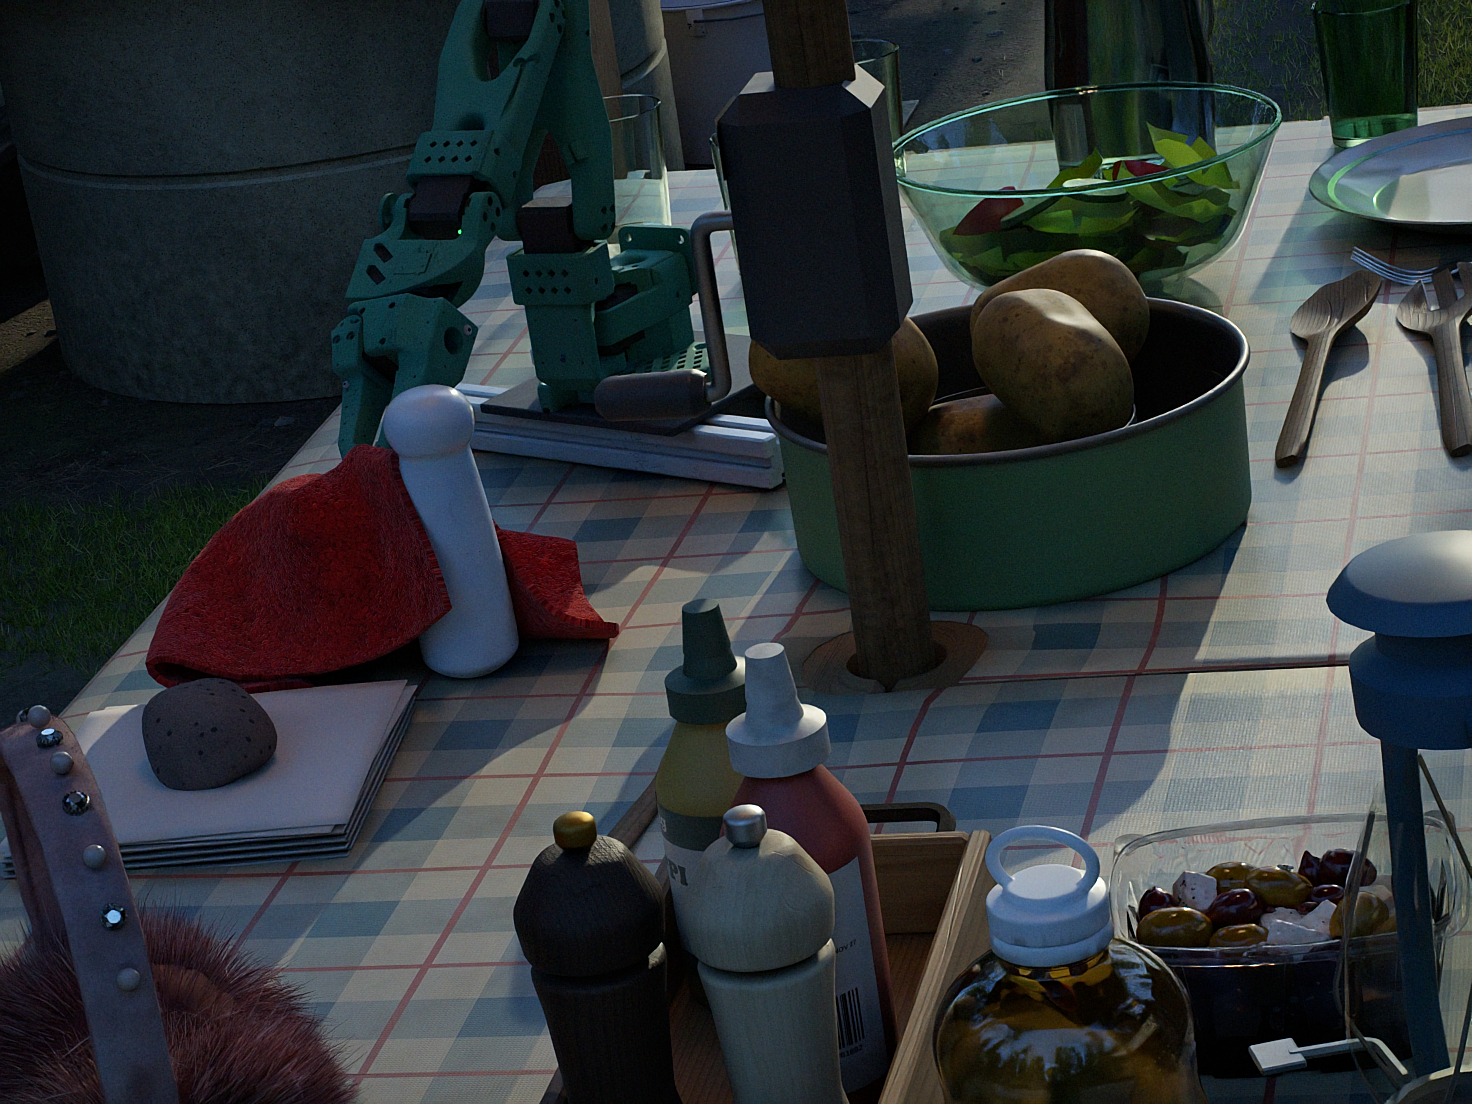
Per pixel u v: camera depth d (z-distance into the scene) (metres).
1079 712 1.683
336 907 1.601
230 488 4.500
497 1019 1.480
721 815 1.403
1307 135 2.551
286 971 1.548
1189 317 1.944
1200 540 1.830
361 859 1.644
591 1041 1.258
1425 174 2.395
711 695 1.396
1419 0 5.970
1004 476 1.780
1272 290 2.233
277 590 1.828
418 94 4.675
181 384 4.850
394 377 1.885
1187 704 1.674
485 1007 1.491
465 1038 1.469
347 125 4.665
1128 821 1.568
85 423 4.846
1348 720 1.632
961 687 1.730
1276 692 1.672
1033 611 1.805
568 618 1.814
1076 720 1.675
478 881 1.605
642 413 1.742
